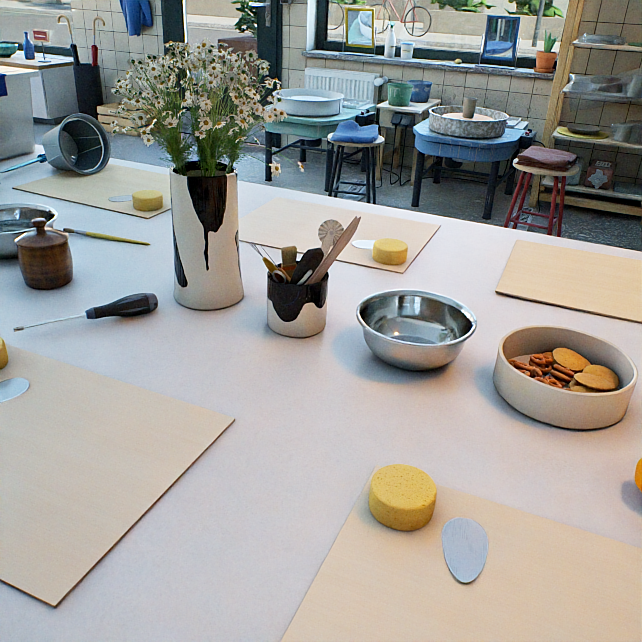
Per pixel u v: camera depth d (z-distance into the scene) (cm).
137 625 52.6
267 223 137.3
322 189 429.2
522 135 381.0
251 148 521.5
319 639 51.7
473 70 436.8
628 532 63.8
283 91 430.3
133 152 494.8
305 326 94.1
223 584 56.4
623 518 65.5
